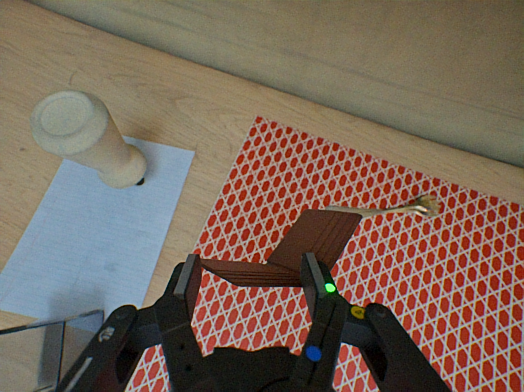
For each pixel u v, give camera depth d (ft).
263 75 1.495
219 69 1.594
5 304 1.186
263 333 1.138
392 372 0.322
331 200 1.322
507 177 1.362
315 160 1.391
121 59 1.615
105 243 1.265
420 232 1.270
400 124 1.426
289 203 1.319
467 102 1.168
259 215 1.301
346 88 1.347
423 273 1.211
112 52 1.631
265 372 0.303
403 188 1.340
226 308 1.170
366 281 1.202
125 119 1.484
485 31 0.921
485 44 0.953
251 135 1.439
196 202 1.331
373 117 1.456
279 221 1.291
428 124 1.354
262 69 1.456
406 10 0.942
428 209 1.260
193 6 1.265
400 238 1.261
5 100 1.522
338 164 1.383
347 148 1.412
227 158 1.405
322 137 1.441
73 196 1.339
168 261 1.242
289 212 1.305
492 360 1.108
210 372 0.304
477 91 1.110
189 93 1.536
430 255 1.236
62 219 1.302
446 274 1.210
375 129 1.455
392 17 0.976
